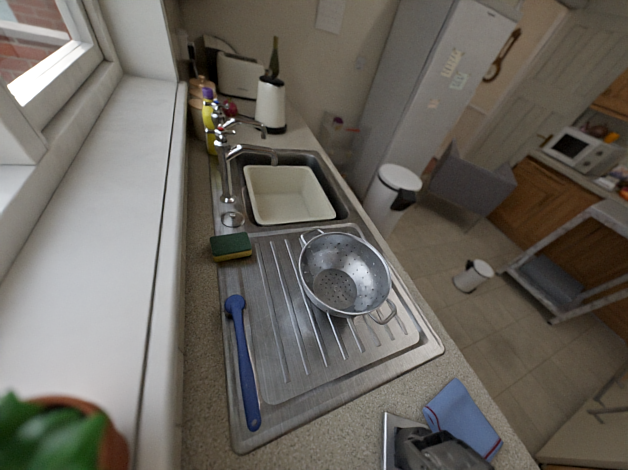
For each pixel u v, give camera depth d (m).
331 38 1.741
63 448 0.109
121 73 0.751
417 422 0.422
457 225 2.687
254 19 1.507
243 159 0.966
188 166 0.786
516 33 2.834
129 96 0.675
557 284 1.956
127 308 0.292
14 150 0.332
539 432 1.323
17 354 0.238
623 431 1.026
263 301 0.525
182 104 0.732
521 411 1.380
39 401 0.158
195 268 0.535
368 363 0.489
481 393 0.501
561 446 1.123
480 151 3.275
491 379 1.473
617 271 1.973
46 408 0.167
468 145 3.433
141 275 0.325
